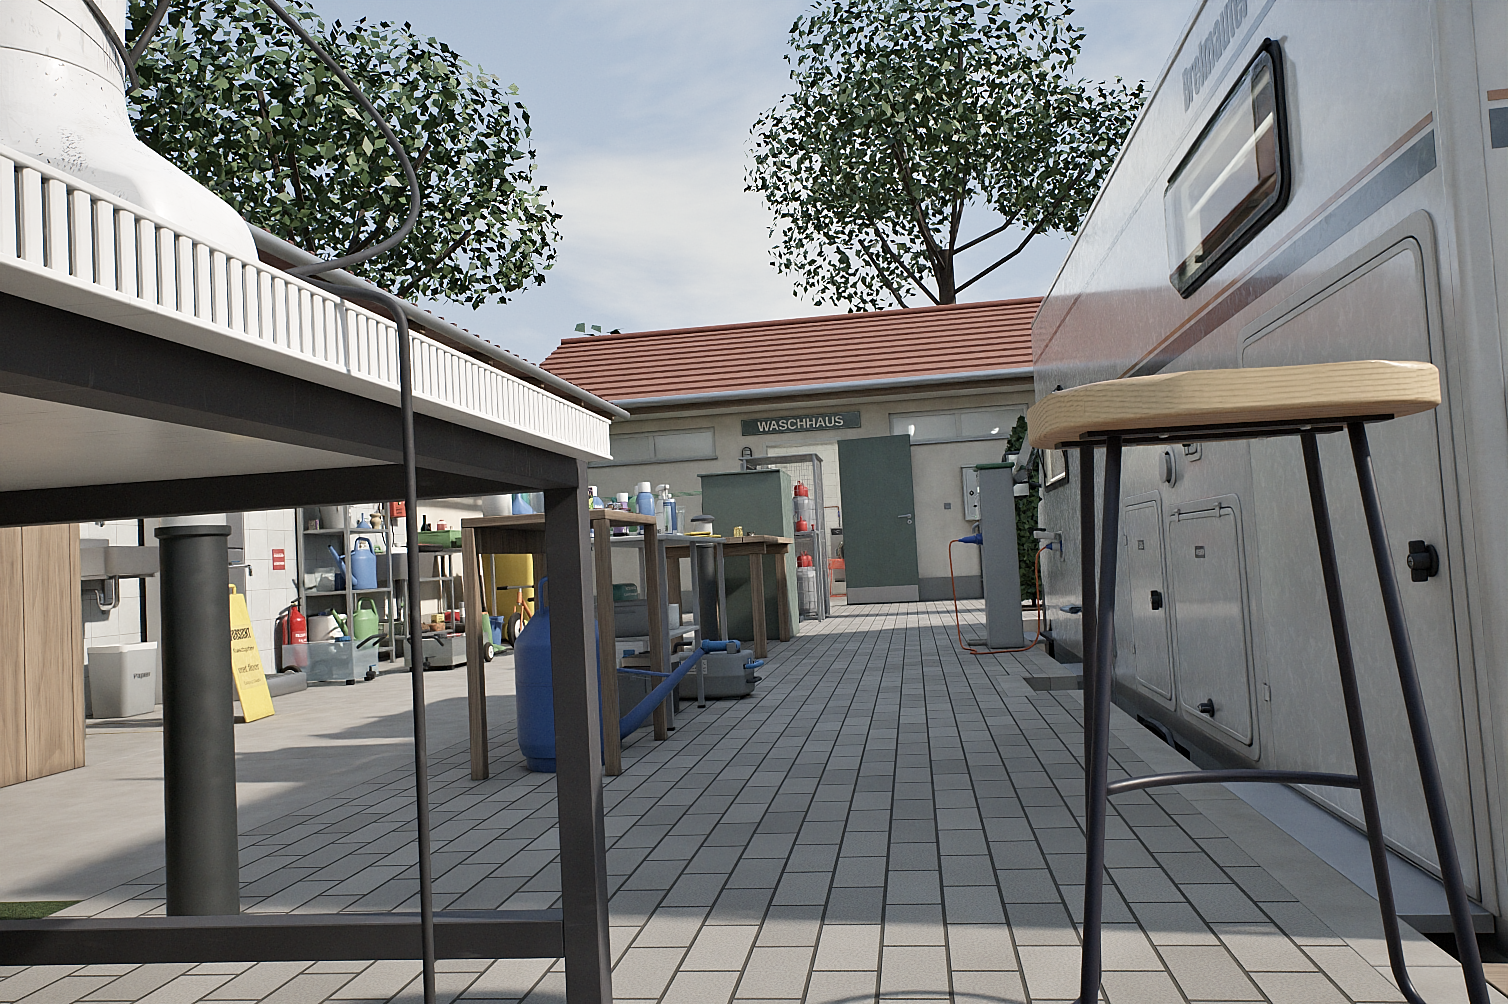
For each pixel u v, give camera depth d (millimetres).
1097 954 1031
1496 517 1620
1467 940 1013
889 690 4814
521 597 8968
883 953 1650
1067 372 5603
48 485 1274
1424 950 1555
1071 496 5735
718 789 2910
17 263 400
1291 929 1661
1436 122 1708
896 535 13327
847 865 2127
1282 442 2460
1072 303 5303
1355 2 1971
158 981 1716
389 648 8136
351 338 644
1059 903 1835
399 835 2597
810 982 1553
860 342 14783
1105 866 2030
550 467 1123
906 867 2092
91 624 5766
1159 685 3882
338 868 2328
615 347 16143
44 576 3842
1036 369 6871
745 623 8324
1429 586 1807
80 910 2135
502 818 2712
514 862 2291
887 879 2022
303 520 7817
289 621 7352
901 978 1549
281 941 1240
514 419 914
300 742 4252
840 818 2512
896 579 13310
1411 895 1787
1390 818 2020
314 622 7735
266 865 2391
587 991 1189
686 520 13893
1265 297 2536
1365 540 2047
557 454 1148
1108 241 4330
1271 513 2565
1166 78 3300
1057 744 3291
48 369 465
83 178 593
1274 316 2466
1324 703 2309
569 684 1207
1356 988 1438
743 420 13819
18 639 3717
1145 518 3933
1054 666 5403
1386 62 1864
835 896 1938
